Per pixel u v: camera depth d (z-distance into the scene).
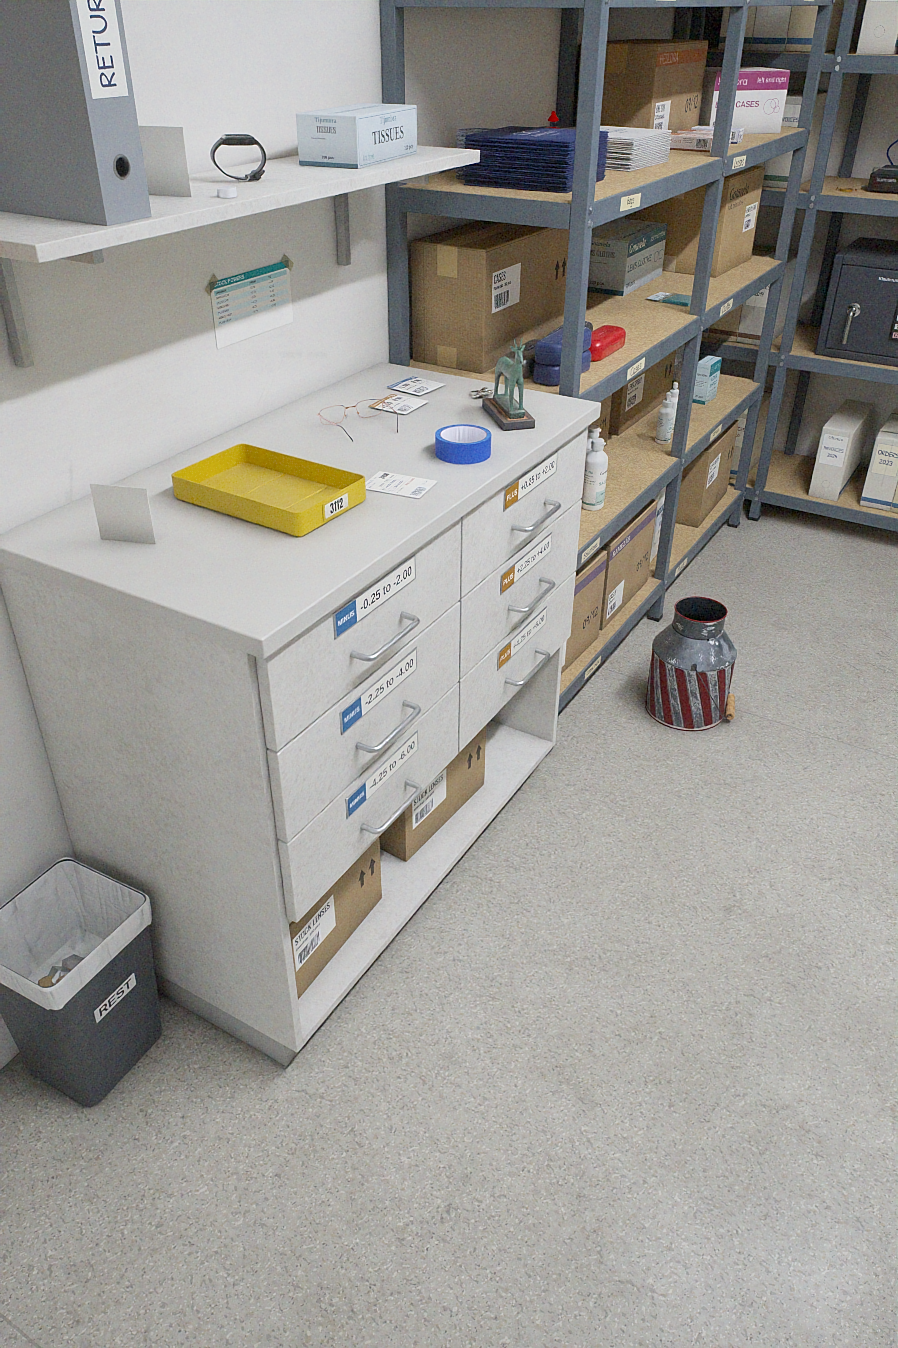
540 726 2.394
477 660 1.828
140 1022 1.746
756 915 2.072
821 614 3.090
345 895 1.828
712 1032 1.837
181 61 1.499
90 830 1.714
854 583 3.255
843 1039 1.825
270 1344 1.410
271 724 1.326
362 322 2.071
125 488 1.393
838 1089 1.741
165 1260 1.504
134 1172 1.617
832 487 3.479
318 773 1.458
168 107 1.503
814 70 2.822
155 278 1.575
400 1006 1.884
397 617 1.525
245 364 1.807
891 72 2.809
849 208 3.020
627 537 2.690
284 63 1.677
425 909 2.085
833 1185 1.600
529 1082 1.752
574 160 1.785
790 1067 1.777
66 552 1.414
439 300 2.126
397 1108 1.711
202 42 1.521
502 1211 1.565
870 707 2.683
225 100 1.592
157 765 1.500
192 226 1.297
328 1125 1.685
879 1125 1.685
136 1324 1.431
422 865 2.054
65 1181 1.604
